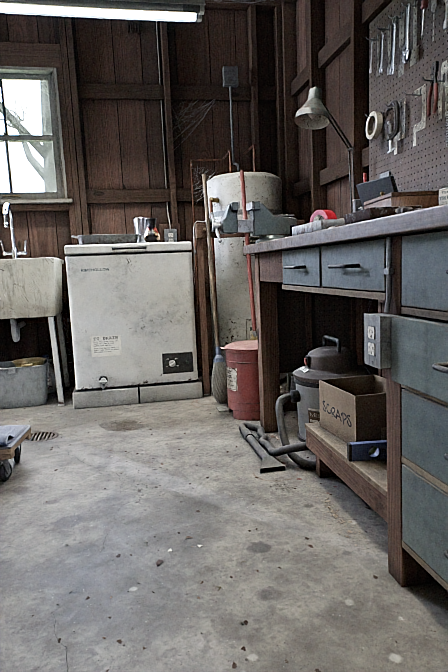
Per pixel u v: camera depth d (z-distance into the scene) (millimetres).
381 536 1589
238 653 1140
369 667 1089
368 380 2016
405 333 1183
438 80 1970
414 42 2148
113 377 3227
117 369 3225
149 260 3181
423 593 1317
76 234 3744
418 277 1165
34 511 1858
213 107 3894
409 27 2124
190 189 3890
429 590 1328
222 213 3432
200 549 1557
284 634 1191
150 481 2069
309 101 2277
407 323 1172
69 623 1262
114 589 1385
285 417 2847
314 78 3342
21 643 1205
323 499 1848
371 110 2525
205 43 3831
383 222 1208
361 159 2830
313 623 1223
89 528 1716
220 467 2180
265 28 3894
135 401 3269
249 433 2469
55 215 3808
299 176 3930
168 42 3788
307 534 1617
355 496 1862
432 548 1187
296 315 2661
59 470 2230
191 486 2004
